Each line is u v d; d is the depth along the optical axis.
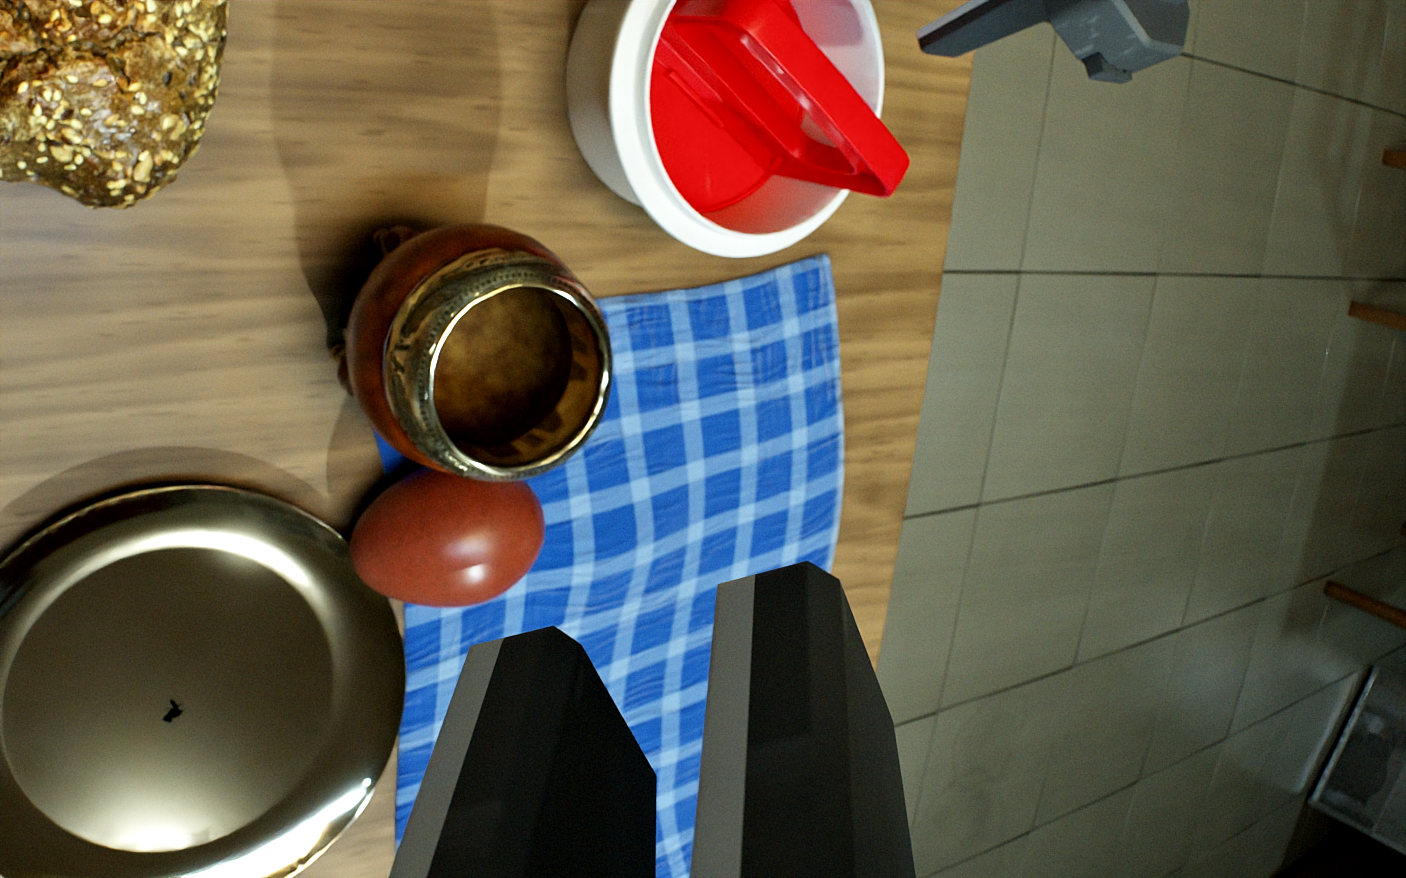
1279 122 2.330
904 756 2.195
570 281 0.400
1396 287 2.872
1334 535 3.052
